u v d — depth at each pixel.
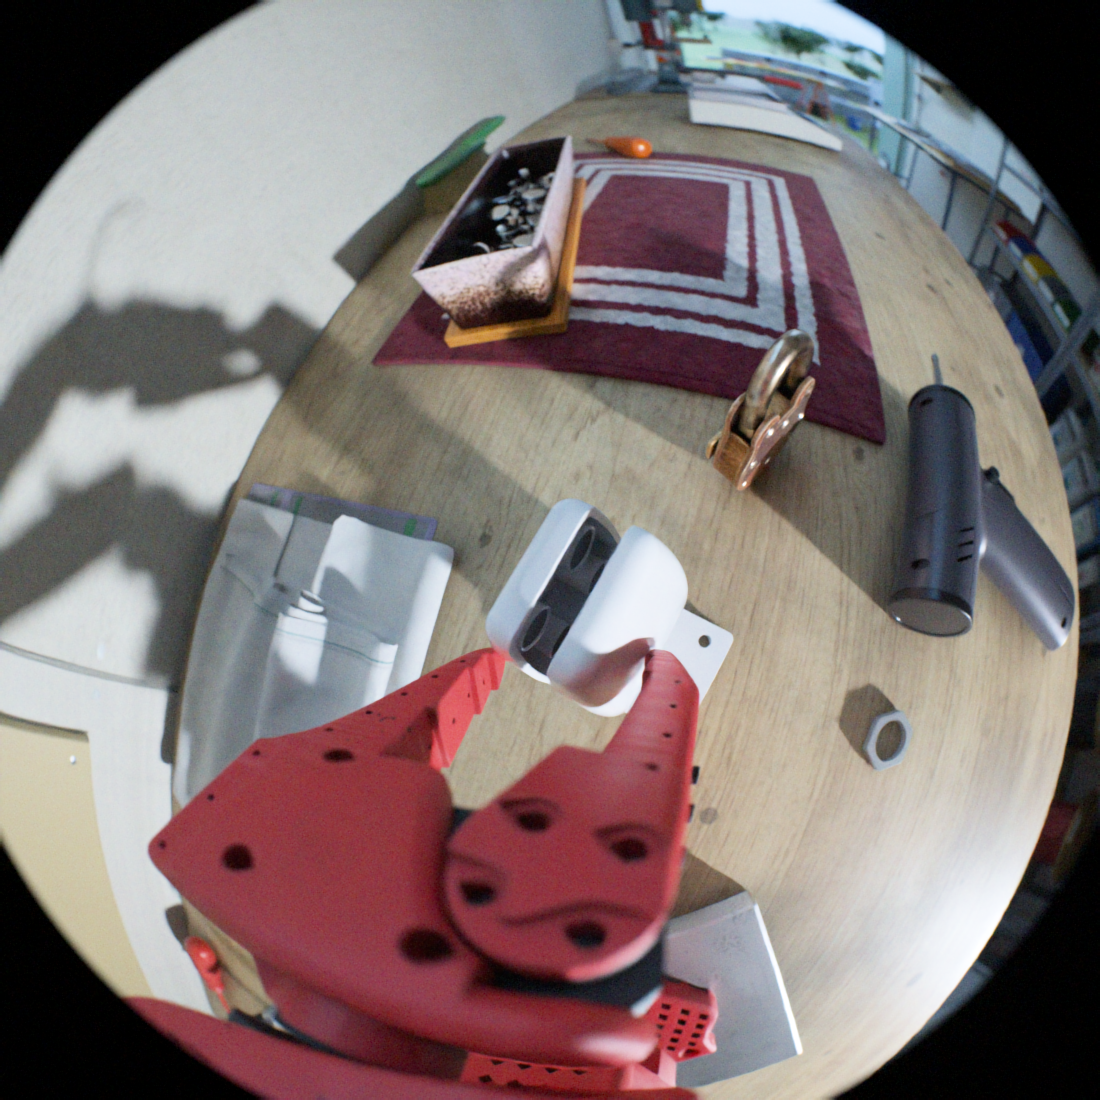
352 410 0.269
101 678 0.165
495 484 0.217
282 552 0.241
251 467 0.289
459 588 0.203
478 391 0.241
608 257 0.254
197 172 0.118
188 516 0.250
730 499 0.183
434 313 0.277
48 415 0.097
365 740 0.062
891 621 0.144
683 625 0.167
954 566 0.104
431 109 0.293
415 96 0.257
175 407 0.212
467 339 0.247
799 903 0.111
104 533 0.169
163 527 0.226
